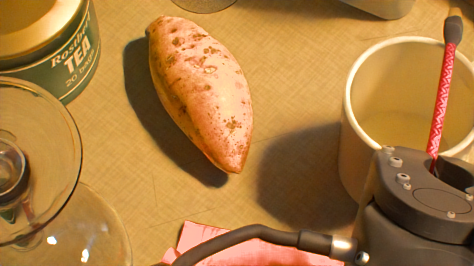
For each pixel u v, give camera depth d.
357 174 0.710
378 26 0.805
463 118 0.717
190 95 0.733
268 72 0.791
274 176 0.760
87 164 0.765
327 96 0.783
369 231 0.522
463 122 0.719
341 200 0.752
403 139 0.762
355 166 0.704
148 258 0.738
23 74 0.723
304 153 0.766
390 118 0.768
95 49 0.775
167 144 0.770
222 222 0.747
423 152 0.617
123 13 0.811
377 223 0.523
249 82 0.788
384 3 0.787
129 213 0.750
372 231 0.520
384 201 0.534
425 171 0.564
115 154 0.768
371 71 0.709
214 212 0.750
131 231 0.745
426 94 0.741
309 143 0.769
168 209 0.751
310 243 0.532
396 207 0.525
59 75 0.744
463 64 0.686
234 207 0.751
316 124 0.775
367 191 0.568
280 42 0.801
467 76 0.689
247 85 0.749
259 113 0.779
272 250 0.736
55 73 0.739
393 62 0.712
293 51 0.798
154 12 0.811
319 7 0.812
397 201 0.524
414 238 0.515
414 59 0.709
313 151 0.767
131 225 0.747
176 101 0.742
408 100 0.755
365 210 0.538
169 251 0.697
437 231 0.514
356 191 0.732
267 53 0.797
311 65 0.793
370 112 0.762
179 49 0.747
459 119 0.726
